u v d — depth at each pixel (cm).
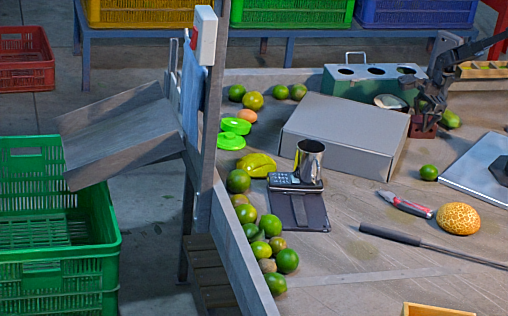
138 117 266.9
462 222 224.1
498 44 474.5
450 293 205.9
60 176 294.1
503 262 218.3
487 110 288.1
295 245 215.0
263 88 278.6
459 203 228.4
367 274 208.4
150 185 363.1
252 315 192.6
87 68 418.3
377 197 237.0
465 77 289.0
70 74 437.9
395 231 220.3
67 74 437.6
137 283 310.5
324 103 260.5
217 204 216.6
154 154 246.4
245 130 254.5
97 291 248.4
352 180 242.9
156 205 351.6
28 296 243.5
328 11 434.2
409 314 193.3
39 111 404.0
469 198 241.7
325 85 279.0
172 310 300.7
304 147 233.7
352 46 504.7
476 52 247.0
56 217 300.1
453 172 249.0
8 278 238.7
